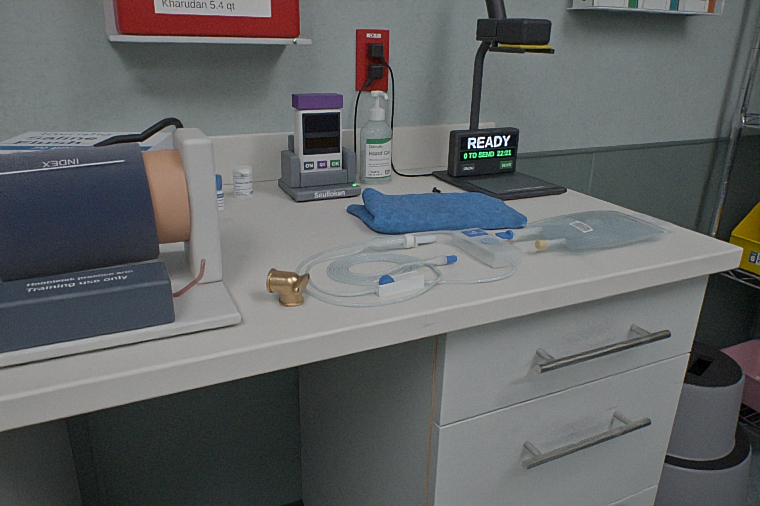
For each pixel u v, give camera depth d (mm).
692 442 1444
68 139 789
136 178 545
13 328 476
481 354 710
